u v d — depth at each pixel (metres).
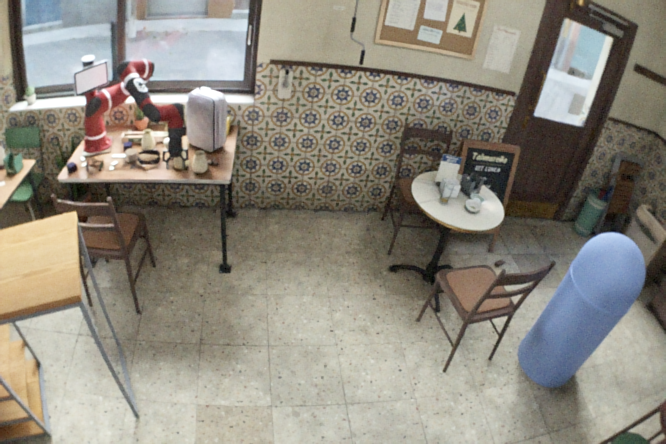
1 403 1.429
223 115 2.416
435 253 2.801
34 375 1.791
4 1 1.909
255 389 2.146
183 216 3.149
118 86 2.229
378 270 3.014
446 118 3.062
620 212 3.697
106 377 1.991
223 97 2.358
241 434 1.922
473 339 2.625
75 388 1.878
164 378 2.082
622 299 1.826
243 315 2.527
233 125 2.824
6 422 1.382
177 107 1.925
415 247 3.270
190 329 2.373
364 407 2.157
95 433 1.715
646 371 2.487
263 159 3.091
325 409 2.117
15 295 1.168
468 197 2.548
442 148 3.232
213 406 2.016
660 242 2.796
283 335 2.461
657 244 2.830
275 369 2.268
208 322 2.438
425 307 2.590
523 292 2.081
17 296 1.168
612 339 2.733
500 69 2.827
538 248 3.505
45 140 2.640
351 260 3.054
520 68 2.836
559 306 2.164
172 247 2.873
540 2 2.487
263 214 3.311
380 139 3.115
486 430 2.099
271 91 2.757
